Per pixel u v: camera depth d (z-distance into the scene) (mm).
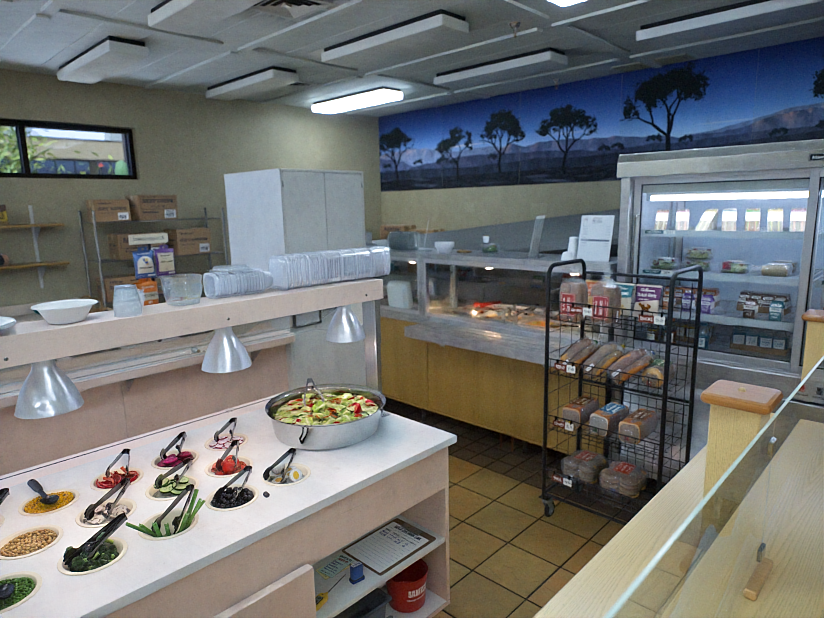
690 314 2856
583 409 3096
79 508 1721
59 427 3270
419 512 2350
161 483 1806
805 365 1936
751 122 4766
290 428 2072
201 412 3900
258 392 4213
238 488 1811
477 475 3756
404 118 7477
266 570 1639
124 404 3520
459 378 4268
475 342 3715
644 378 2757
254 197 4333
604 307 2758
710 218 2972
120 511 1691
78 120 5195
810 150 2555
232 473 1938
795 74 4509
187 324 1747
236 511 1683
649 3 3475
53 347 1489
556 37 4225
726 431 1156
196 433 2276
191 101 5925
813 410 1503
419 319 4459
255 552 1604
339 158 7409
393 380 4793
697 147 5083
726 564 966
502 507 3356
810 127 4494
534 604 2541
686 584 798
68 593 1338
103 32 3857
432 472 2149
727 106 4871
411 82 5564
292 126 6841
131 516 1669
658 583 705
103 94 5320
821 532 1373
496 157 6575
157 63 4704
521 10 3548
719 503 882
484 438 4344
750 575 1131
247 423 2369
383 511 1974
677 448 3227
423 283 4378
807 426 1458
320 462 1992
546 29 4019
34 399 1477
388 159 7798
